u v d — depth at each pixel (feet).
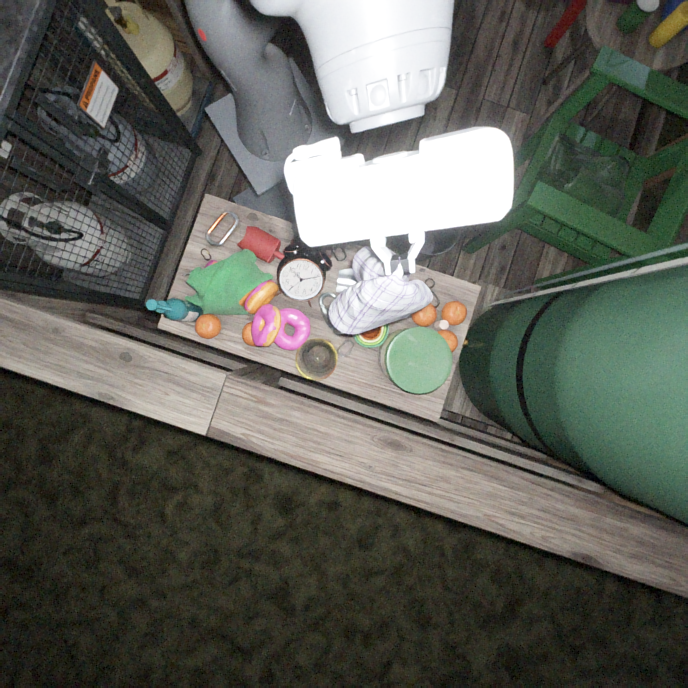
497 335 3.181
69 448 5.148
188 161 5.120
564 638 5.143
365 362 2.585
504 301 3.597
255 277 2.299
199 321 2.419
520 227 4.157
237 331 2.580
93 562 5.090
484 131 0.725
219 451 5.178
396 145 5.356
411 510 5.184
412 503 2.023
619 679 5.132
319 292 2.444
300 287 2.441
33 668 5.020
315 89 5.371
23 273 4.379
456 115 5.388
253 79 2.199
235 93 2.441
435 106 5.388
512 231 5.328
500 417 3.320
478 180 0.808
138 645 5.053
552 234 3.999
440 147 0.756
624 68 3.336
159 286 5.219
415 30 0.611
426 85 0.689
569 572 5.182
